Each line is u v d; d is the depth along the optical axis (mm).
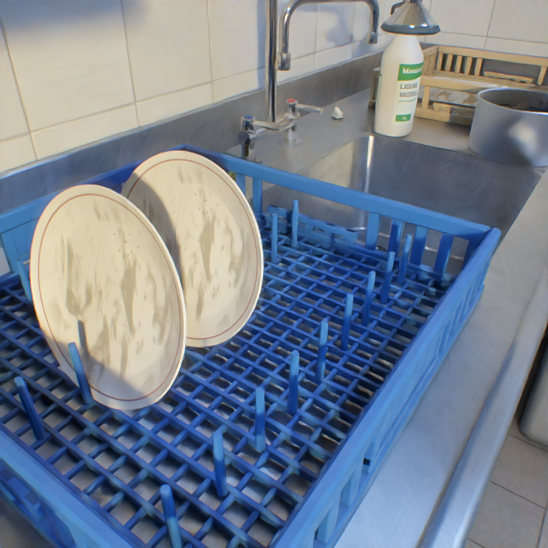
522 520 1278
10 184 682
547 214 816
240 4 983
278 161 1001
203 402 471
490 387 493
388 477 407
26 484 300
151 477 398
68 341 471
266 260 685
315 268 644
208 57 960
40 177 717
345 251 689
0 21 632
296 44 1188
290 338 549
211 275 491
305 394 465
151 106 884
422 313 576
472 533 1249
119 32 779
